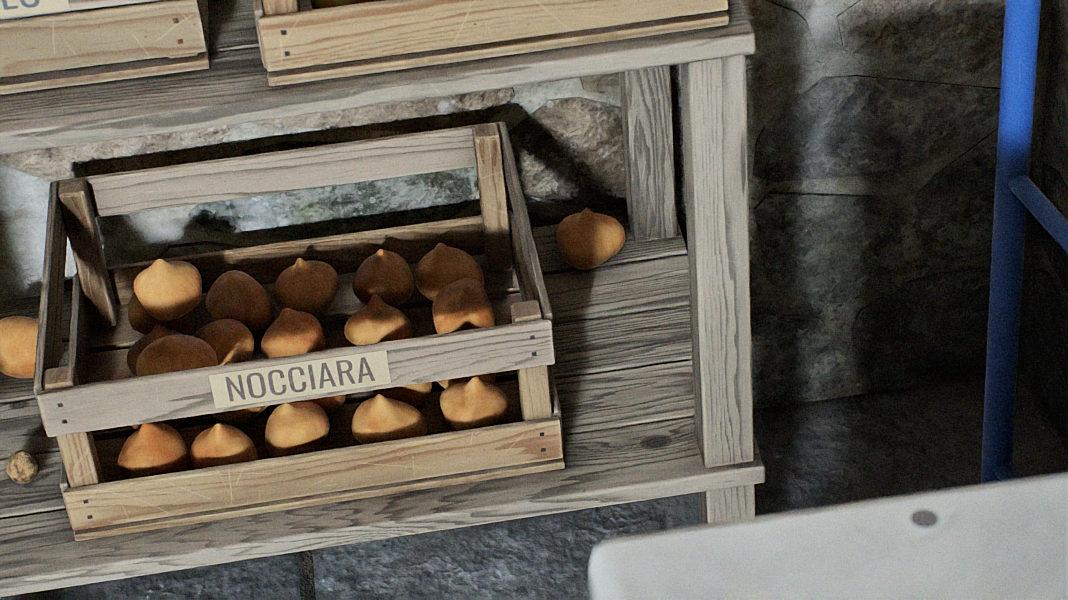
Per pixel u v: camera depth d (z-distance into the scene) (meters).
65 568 1.889
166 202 2.109
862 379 2.446
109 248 2.217
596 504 1.923
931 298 2.390
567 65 1.655
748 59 2.180
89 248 2.098
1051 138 2.242
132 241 2.216
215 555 1.899
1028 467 2.342
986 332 2.429
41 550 1.910
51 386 1.822
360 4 1.623
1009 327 1.739
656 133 2.144
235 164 2.094
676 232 2.219
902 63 2.213
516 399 2.014
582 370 2.056
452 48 1.661
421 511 1.911
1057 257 2.281
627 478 1.924
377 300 2.058
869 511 1.056
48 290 1.933
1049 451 2.360
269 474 1.897
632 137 2.143
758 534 1.049
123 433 2.026
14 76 1.677
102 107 1.648
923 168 2.292
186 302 2.041
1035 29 1.580
